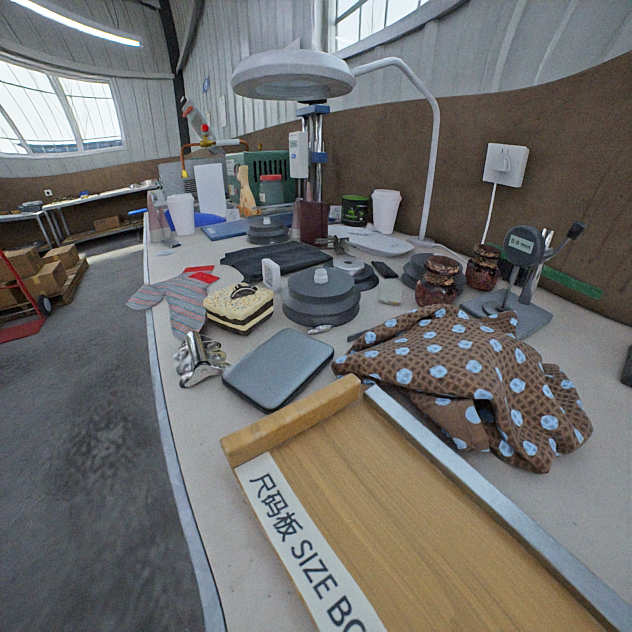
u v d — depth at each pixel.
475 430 0.191
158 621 0.551
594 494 0.165
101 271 2.722
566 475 0.178
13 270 1.585
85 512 0.749
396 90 0.780
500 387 0.204
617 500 0.162
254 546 0.153
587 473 0.178
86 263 2.841
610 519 0.153
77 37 2.892
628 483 0.171
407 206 0.779
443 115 0.569
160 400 0.261
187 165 1.775
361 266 0.484
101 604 0.575
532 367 0.226
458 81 0.601
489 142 0.503
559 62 0.436
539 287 0.505
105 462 0.919
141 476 0.892
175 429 0.232
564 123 0.377
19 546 0.672
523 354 0.236
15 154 3.043
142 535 0.713
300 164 0.816
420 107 0.612
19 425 1.018
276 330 0.370
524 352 0.239
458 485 0.171
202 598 0.126
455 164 0.599
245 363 0.291
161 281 0.513
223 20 1.700
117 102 3.371
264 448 0.199
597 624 0.111
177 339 0.351
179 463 0.206
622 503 0.161
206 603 0.124
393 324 0.320
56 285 1.966
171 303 0.429
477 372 0.212
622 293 0.377
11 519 0.725
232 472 0.201
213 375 0.295
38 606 0.581
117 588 0.597
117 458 0.942
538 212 0.468
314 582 0.126
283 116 1.436
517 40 0.473
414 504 0.165
